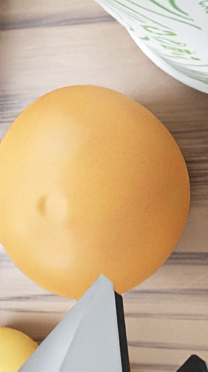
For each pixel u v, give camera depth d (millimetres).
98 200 151
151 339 203
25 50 209
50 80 207
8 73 211
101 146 153
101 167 152
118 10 116
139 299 204
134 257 157
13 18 209
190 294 199
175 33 121
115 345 61
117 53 200
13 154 160
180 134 196
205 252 196
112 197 151
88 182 151
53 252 155
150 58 193
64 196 152
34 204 154
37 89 208
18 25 209
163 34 125
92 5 201
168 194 159
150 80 197
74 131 155
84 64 203
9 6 209
